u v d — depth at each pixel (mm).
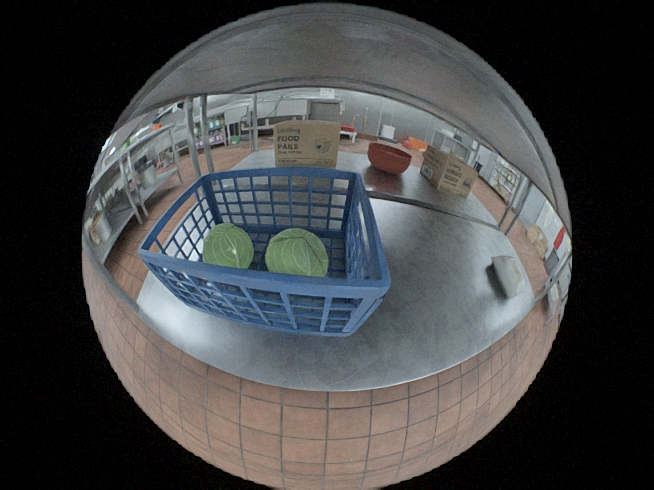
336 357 318
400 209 743
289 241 349
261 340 327
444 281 475
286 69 401
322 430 298
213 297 255
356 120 2940
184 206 1086
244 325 344
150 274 365
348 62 308
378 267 204
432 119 3071
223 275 173
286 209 662
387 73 349
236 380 397
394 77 375
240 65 227
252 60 215
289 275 181
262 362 290
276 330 347
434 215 757
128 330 277
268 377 267
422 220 705
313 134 862
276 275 179
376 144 1122
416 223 681
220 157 2051
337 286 177
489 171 3492
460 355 289
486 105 154
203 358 256
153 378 201
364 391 422
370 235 251
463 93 197
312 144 914
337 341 345
